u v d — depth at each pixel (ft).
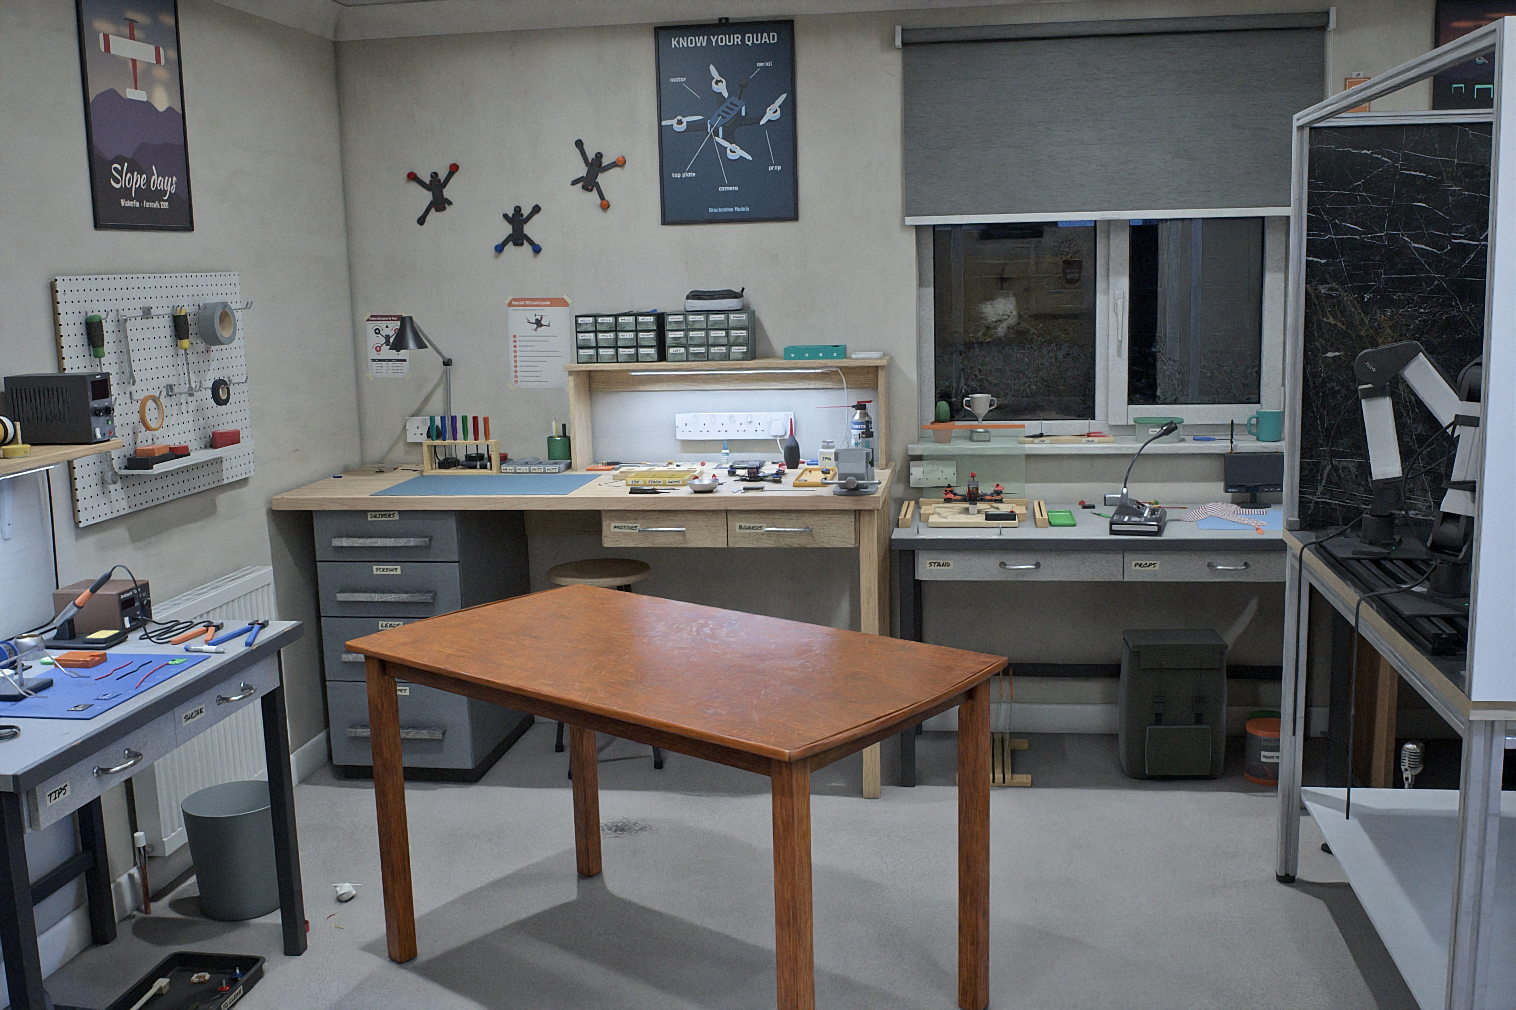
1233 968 10.289
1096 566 13.390
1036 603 15.415
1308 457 11.259
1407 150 10.780
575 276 15.563
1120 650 15.366
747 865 12.345
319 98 15.174
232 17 13.373
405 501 13.825
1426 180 10.795
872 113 14.829
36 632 10.447
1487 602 6.762
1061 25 14.242
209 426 12.877
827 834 12.971
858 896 11.678
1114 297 15.263
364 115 15.610
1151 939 10.777
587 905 11.640
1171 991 9.997
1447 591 8.100
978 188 14.739
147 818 11.649
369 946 10.999
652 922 11.307
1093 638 15.387
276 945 11.040
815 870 12.205
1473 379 8.089
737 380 15.438
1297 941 10.659
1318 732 15.154
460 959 10.761
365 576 14.120
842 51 14.770
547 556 16.130
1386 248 10.918
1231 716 15.261
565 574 14.530
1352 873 9.994
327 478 15.205
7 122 10.232
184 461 11.879
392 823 10.527
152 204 12.059
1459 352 10.961
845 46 14.758
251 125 13.748
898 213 14.957
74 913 10.948
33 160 10.528
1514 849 10.285
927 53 14.613
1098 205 14.593
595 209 15.411
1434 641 7.643
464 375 15.927
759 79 14.919
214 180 13.082
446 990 10.294
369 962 10.739
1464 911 7.070
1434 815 10.967
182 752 11.951
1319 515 11.319
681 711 8.542
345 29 15.452
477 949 10.916
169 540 12.359
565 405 15.814
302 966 10.693
